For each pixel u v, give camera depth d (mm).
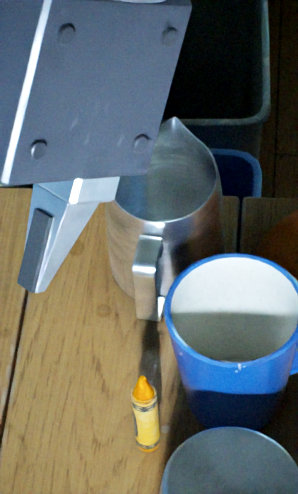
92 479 889
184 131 941
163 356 947
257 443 790
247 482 775
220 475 776
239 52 2064
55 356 951
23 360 951
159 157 967
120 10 404
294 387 925
